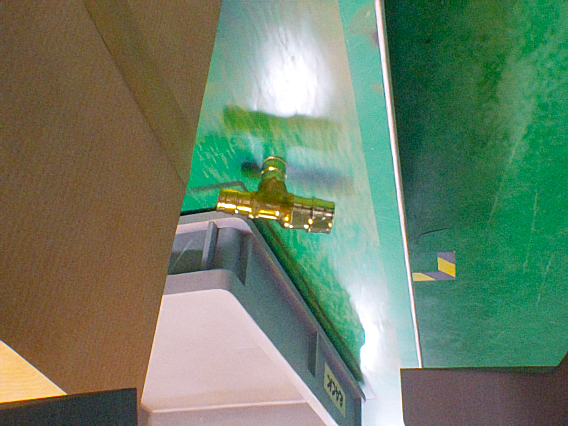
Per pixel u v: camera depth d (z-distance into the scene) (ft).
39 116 0.471
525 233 5.836
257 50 1.054
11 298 0.424
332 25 1.006
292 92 1.124
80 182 0.520
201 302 1.285
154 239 0.655
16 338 0.427
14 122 0.441
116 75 0.601
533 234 5.841
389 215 1.400
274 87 1.117
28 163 0.453
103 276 0.546
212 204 1.406
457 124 4.772
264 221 1.445
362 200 1.362
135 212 0.618
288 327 1.623
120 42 0.611
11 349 0.423
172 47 0.753
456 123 4.764
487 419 0.293
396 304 1.723
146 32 0.686
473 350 7.863
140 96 0.647
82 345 0.507
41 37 0.482
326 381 1.870
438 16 4.031
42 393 0.476
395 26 4.105
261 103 1.150
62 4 0.516
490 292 6.721
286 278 1.585
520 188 5.329
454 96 4.552
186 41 0.799
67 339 0.486
